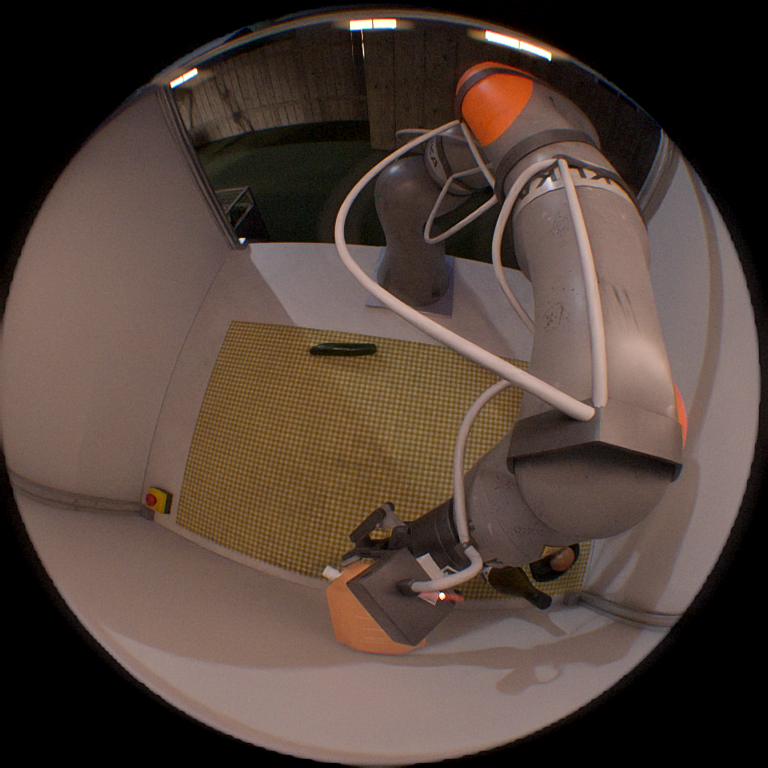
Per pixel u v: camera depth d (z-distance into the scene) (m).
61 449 0.402
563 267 0.141
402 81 1.815
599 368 0.102
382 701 0.219
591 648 0.272
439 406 0.814
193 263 0.873
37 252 0.211
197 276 0.916
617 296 0.112
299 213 2.341
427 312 0.902
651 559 0.372
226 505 0.732
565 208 0.153
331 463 0.771
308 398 0.835
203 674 0.173
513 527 0.166
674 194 0.321
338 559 0.680
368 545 0.293
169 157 0.548
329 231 2.222
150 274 0.680
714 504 0.221
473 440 0.777
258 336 0.914
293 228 2.265
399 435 0.791
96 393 0.543
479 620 0.536
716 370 0.293
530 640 0.391
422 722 0.165
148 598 0.289
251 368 0.875
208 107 2.729
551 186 0.161
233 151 3.138
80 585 0.166
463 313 0.916
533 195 0.177
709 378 0.319
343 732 0.135
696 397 0.364
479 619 0.542
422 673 0.303
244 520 0.717
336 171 2.595
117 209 0.454
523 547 0.164
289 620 0.433
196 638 0.254
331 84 2.581
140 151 0.418
